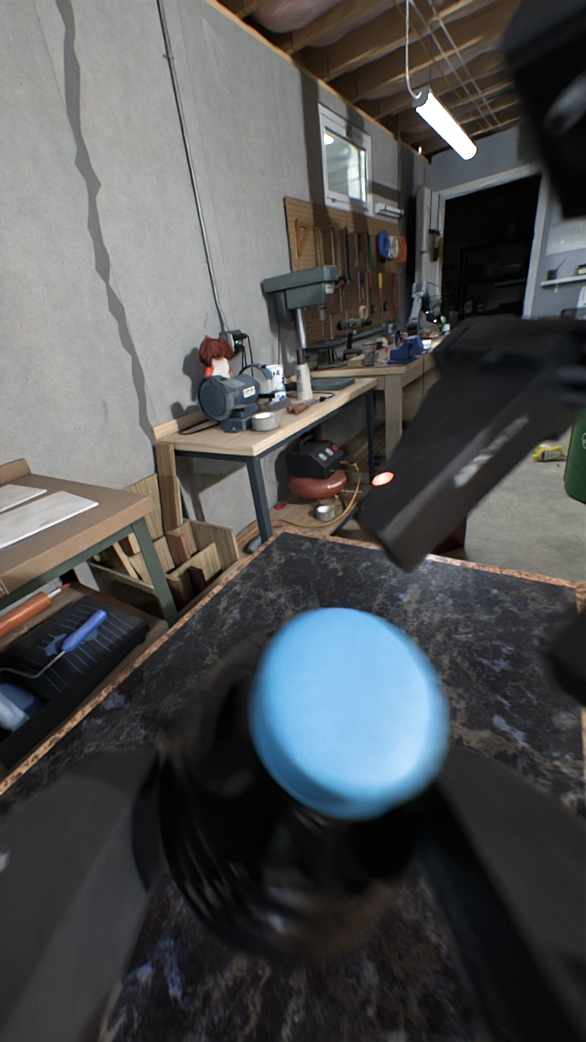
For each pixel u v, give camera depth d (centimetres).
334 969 34.0
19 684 96.6
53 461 127.7
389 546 11.9
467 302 618.3
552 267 371.3
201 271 167.0
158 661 68.5
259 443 134.3
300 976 33.9
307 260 227.7
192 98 151.4
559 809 6.6
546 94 8.1
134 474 154.0
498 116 334.3
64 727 59.3
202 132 157.4
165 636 74.0
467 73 242.7
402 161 325.6
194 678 64.0
